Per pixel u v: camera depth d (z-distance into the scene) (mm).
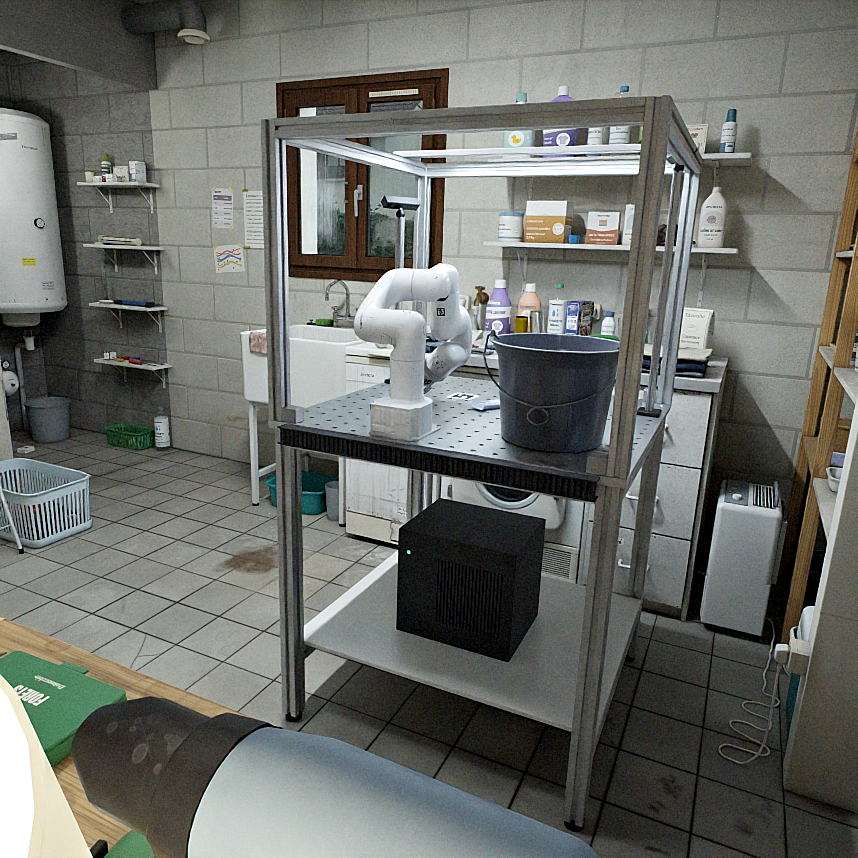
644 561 2097
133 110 3838
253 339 3110
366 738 1814
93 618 2340
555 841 193
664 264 1741
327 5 3192
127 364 4080
